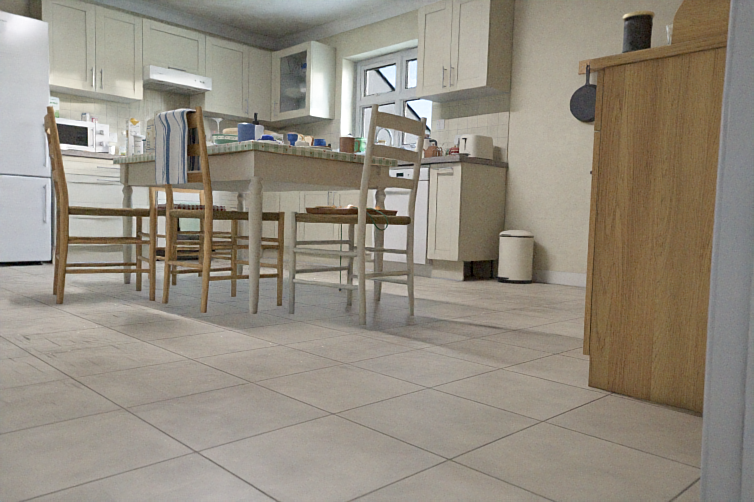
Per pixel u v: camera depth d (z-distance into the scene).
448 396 1.502
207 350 1.933
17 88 4.483
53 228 4.810
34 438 1.163
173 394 1.457
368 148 2.422
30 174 4.571
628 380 1.562
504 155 4.708
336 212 2.565
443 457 1.116
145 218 5.275
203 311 2.661
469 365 1.832
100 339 2.060
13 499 0.922
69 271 2.817
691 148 1.446
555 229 4.418
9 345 1.941
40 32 4.567
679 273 1.469
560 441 1.220
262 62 6.310
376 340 2.165
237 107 6.143
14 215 4.514
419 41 4.904
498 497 0.964
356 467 1.060
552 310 3.058
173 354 1.867
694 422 1.373
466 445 1.179
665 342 1.495
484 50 4.453
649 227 1.517
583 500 0.965
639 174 1.532
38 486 0.965
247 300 3.089
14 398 1.404
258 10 5.782
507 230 4.454
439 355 1.955
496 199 4.631
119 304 2.842
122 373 1.635
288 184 2.957
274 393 1.485
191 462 1.064
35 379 1.562
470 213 4.410
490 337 2.288
